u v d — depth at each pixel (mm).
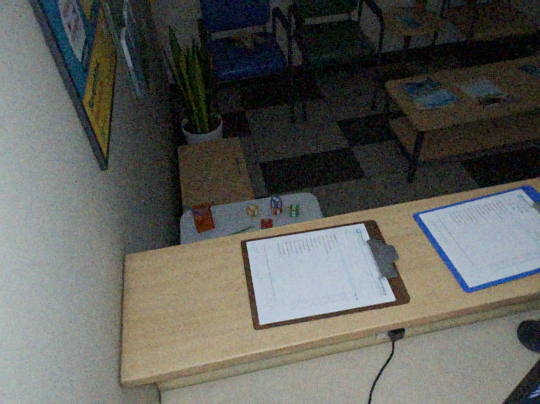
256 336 861
